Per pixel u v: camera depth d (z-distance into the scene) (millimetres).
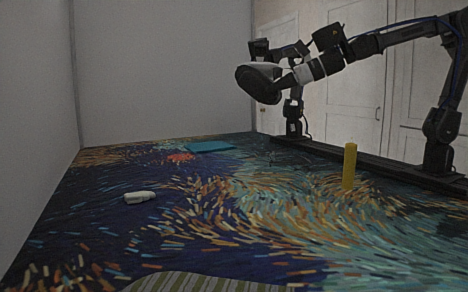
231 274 345
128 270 345
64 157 825
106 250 390
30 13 535
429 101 1514
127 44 1237
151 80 1334
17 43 451
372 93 1926
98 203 573
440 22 539
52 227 451
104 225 472
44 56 646
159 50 1318
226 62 1506
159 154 1066
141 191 601
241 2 1465
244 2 1473
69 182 713
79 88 1175
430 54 1458
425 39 1470
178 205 573
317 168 842
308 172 801
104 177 765
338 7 2083
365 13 1853
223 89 1534
